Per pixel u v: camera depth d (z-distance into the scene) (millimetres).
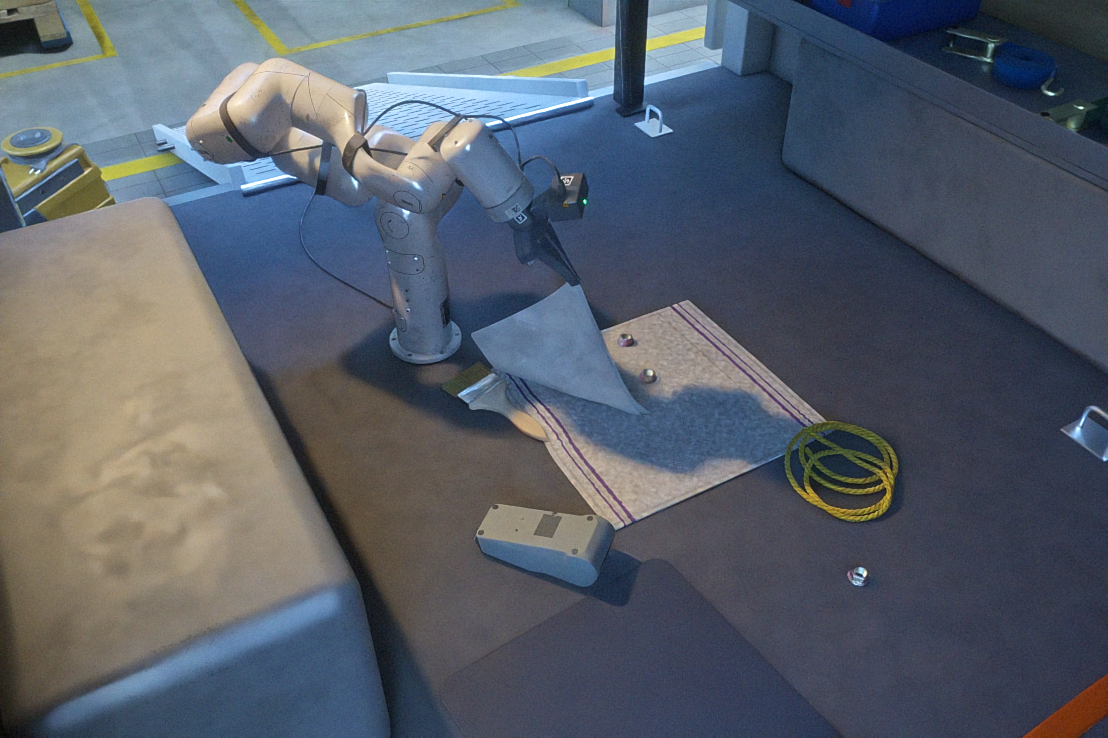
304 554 947
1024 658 1204
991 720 1141
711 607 1262
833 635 1232
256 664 901
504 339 1554
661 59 3995
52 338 1213
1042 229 1609
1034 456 1470
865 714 1148
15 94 3798
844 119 1928
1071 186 1536
